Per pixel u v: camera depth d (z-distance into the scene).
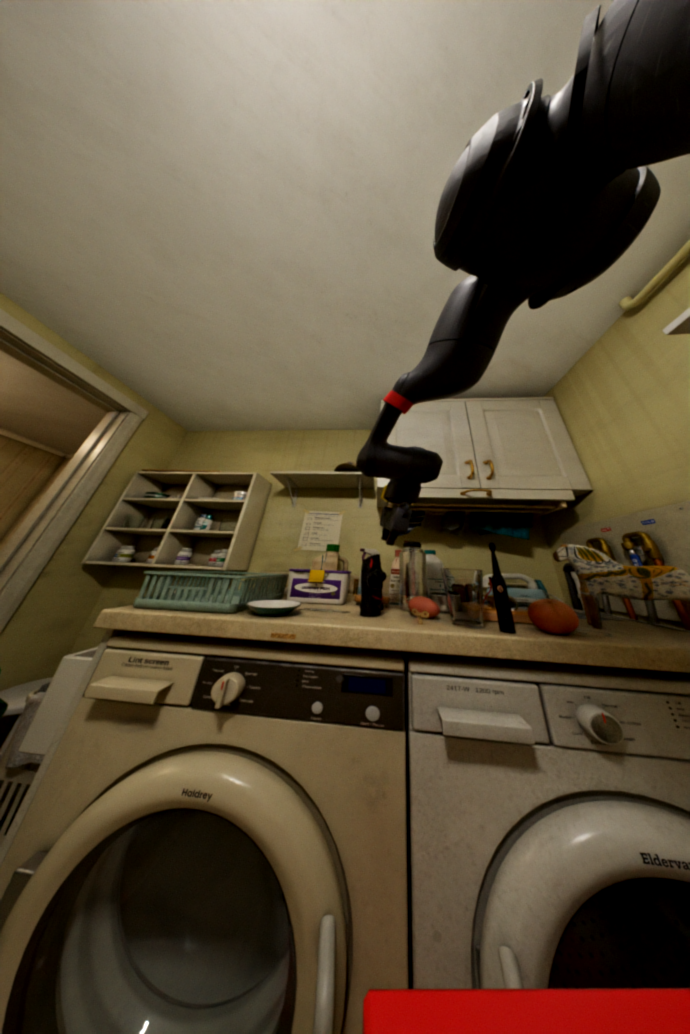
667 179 0.512
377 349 0.935
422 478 0.473
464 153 0.213
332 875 0.300
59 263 0.707
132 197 0.572
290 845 0.300
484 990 0.056
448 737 0.366
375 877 0.310
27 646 0.885
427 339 0.886
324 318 0.828
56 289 0.776
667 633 0.486
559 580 0.995
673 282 0.638
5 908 0.302
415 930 0.290
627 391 0.747
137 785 0.339
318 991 0.232
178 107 0.456
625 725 0.355
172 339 0.932
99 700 0.421
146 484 1.261
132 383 1.174
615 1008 0.055
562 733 0.356
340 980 0.261
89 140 0.496
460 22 0.375
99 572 1.105
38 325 0.881
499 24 0.375
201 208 0.584
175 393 1.230
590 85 0.154
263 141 0.488
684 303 0.613
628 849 0.279
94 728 0.403
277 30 0.387
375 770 0.355
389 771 0.354
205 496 1.257
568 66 0.404
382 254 0.654
